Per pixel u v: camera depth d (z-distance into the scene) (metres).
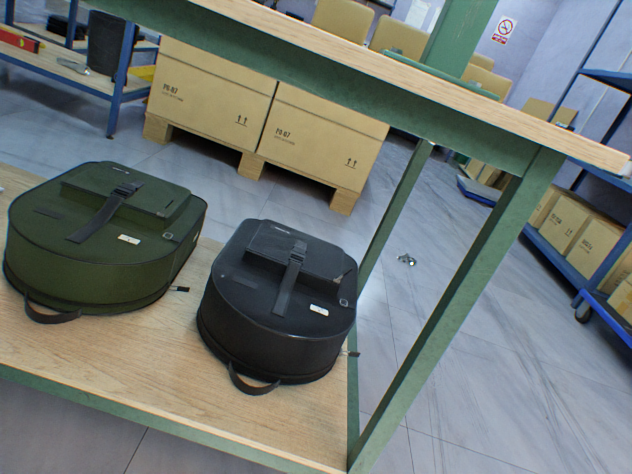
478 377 1.500
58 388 0.665
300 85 0.468
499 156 0.480
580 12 4.687
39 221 0.760
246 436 0.677
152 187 0.979
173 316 0.854
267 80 2.194
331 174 2.354
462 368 1.513
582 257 2.681
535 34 5.373
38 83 2.519
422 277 2.069
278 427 0.714
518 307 2.169
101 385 0.665
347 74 0.460
